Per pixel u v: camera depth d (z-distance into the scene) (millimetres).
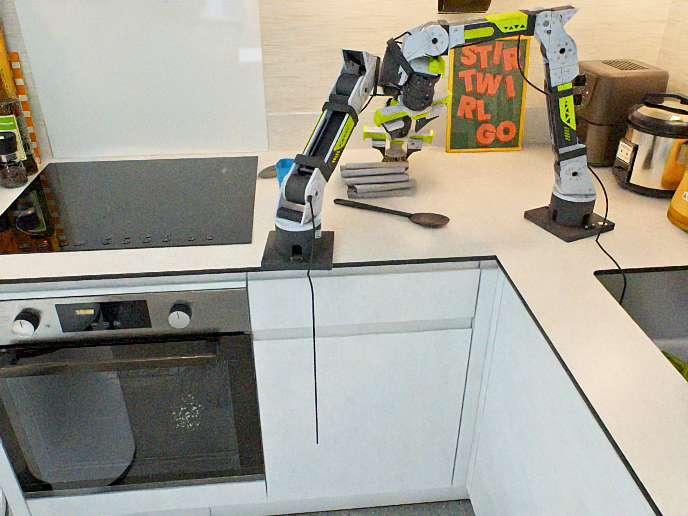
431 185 1548
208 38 1593
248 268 1187
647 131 1411
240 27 1587
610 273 1185
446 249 1251
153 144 1722
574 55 1146
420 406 1452
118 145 1714
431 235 1306
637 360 939
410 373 1395
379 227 1339
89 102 1646
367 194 1472
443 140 1798
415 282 1268
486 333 1357
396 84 1385
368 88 1261
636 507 786
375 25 1625
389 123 1267
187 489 1518
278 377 1362
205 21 1571
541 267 1187
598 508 888
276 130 1732
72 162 1677
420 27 1186
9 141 1477
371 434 1484
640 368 922
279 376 1361
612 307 1066
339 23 1613
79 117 1664
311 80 1682
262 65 1642
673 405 853
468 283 1282
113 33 1564
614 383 893
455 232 1318
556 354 961
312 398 1404
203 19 1568
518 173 1620
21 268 1182
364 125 1751
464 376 1416
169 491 1516
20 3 1508
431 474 1581
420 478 1584
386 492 1714
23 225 1336
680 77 1646
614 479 838
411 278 1261
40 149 1693
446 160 1706
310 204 1134
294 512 1718
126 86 1634
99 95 1639
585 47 1711
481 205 1441
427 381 1413
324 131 1251
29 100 1635
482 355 1389
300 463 1511
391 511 1731
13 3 1513
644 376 906
